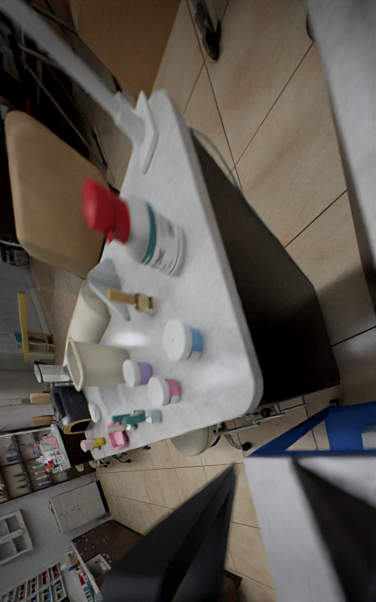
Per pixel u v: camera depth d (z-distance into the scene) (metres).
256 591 1.576
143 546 0.061
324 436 0.941
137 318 0.399
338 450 0.247
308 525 0.264
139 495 2.944
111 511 4.513
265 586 1.488
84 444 0.705
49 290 3.667
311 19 0.145
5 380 5.107
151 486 2.546
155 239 0.238
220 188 0.313
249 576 1.592
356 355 0.785
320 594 0.276
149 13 0.928
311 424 0.536
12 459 3.711
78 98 1.643
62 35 1.590
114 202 0.206
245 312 0.289
